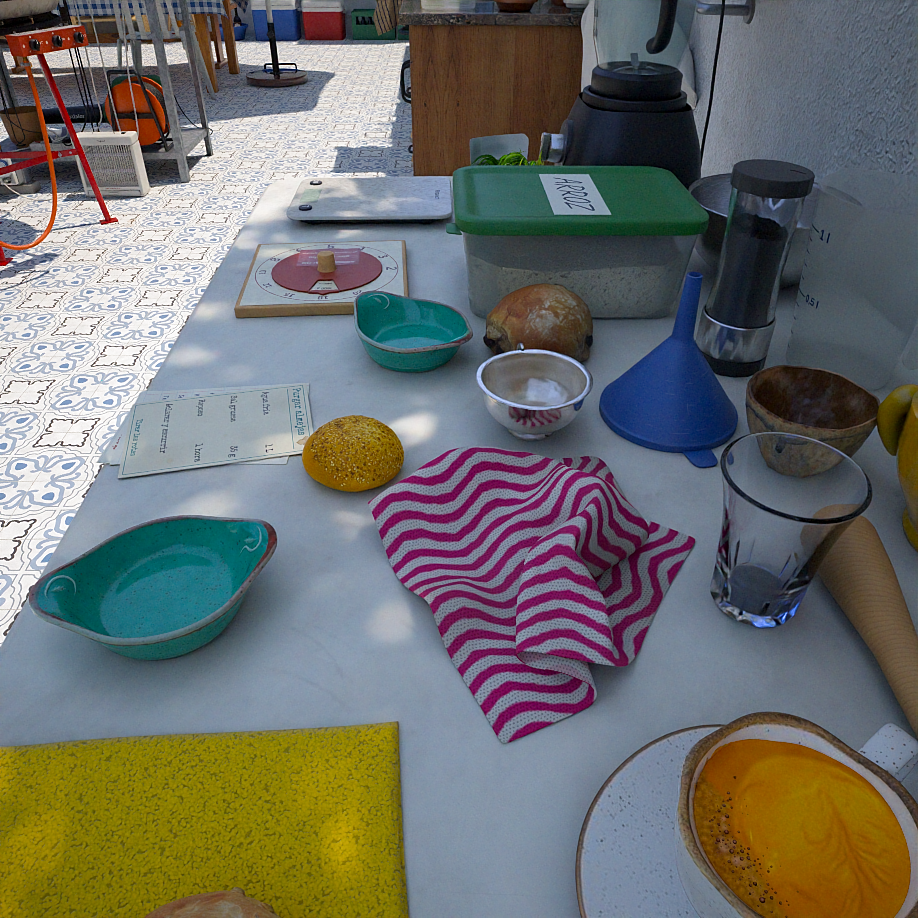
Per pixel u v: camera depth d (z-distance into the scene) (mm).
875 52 822
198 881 325
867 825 280
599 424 619
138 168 3313
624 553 473
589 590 423
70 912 314
